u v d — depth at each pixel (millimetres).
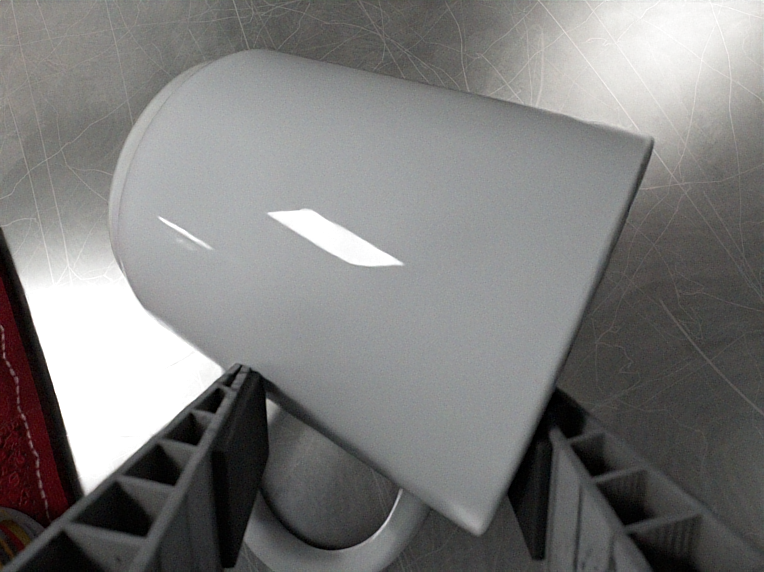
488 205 88
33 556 60
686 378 157
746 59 186
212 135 105
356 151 97
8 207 187
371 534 150
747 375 156
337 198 95
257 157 101
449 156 94
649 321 162
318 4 204
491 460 86
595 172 89
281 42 200
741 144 177
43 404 163
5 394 163
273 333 101
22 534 140
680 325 161
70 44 206
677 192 173
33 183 189
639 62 188
